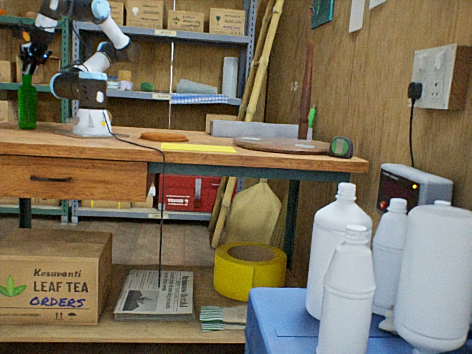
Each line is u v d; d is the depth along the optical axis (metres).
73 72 1.648
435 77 1.133
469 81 1.074
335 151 1.498
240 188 3.410
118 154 1.364
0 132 1.540
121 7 3.181
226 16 3.264
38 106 3.587
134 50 1.742
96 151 1.355
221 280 1.890
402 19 1.429
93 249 1.618
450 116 1.145
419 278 0.597
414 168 1.219
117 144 1.443
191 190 3.420
